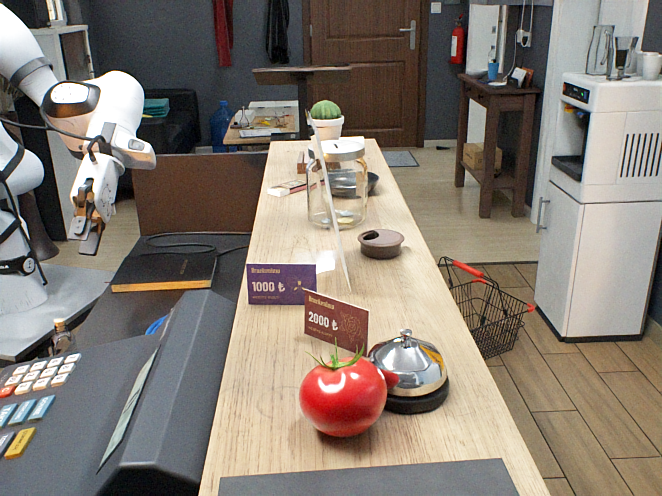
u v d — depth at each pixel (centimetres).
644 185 233.0
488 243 359.9
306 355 66.7
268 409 58.2
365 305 77.0
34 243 347.5
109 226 398.6
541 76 371.7
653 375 235.8
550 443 201.9
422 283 82.4
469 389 60.5
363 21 537.5
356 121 569.6
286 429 55.5
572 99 238.3
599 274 246.2
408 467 50.4
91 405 71.8
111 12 526.5
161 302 131.7
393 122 571.3
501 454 52.1
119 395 72.5
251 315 75.2
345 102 562.7
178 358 67.6
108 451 59.7
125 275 138.9
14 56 126.2
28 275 160.6
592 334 256.5
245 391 60.9
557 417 213.9
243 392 60.8
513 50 419.7
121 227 396.5
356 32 540.6
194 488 53.6
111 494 53.4
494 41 524.9
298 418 56.9
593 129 224.2
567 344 257.2
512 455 51.9
